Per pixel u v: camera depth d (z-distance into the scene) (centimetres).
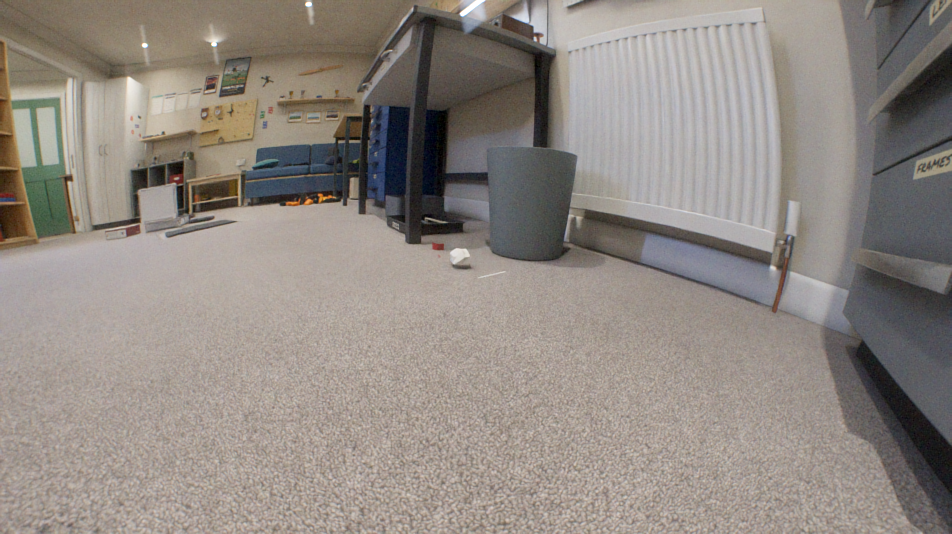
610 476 15.9
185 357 20.8
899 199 10.5
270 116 303.0
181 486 7.8
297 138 337.7
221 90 239.8
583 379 28.5
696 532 9.0
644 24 53.8
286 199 352.8
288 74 295.7
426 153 183.8
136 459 7.3
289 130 327.0
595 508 13.3
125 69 125.6
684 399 23.2
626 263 78.9
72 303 18.6
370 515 12.3
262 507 9.8
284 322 35.0
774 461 11.4
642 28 54.9
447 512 13.5
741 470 12.3
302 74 306.6
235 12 147.4
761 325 36.9
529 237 73.7
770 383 21.4
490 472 17.2
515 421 22.7
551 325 41.0
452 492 15.2
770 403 18.2
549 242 75.1
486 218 148.6
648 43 55.5
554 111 103.4
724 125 45.5
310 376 25.3
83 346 12.7
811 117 29.2
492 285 56.5
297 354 28.5
